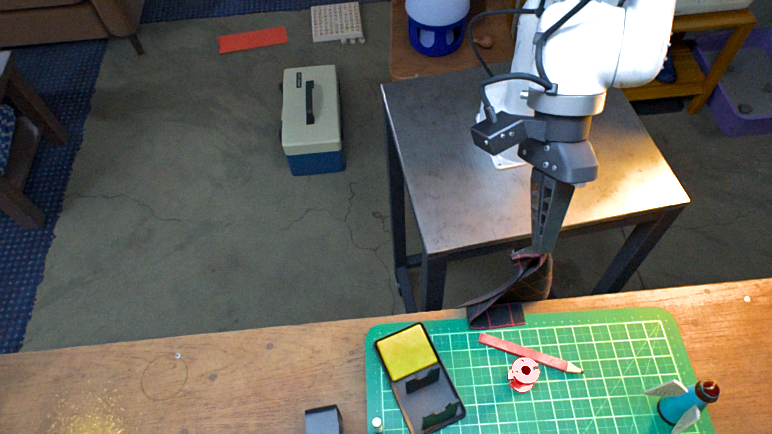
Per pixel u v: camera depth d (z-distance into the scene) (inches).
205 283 73.09
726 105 80.65
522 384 29.10
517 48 30.69
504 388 29.22
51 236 78.04
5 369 31.15
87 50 99.29
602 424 28.04
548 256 26.54
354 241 75.55
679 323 30.84
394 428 28.37
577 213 34.08
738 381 29.01
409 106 39.56
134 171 83.94
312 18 100.29
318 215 78.12
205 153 85.25
